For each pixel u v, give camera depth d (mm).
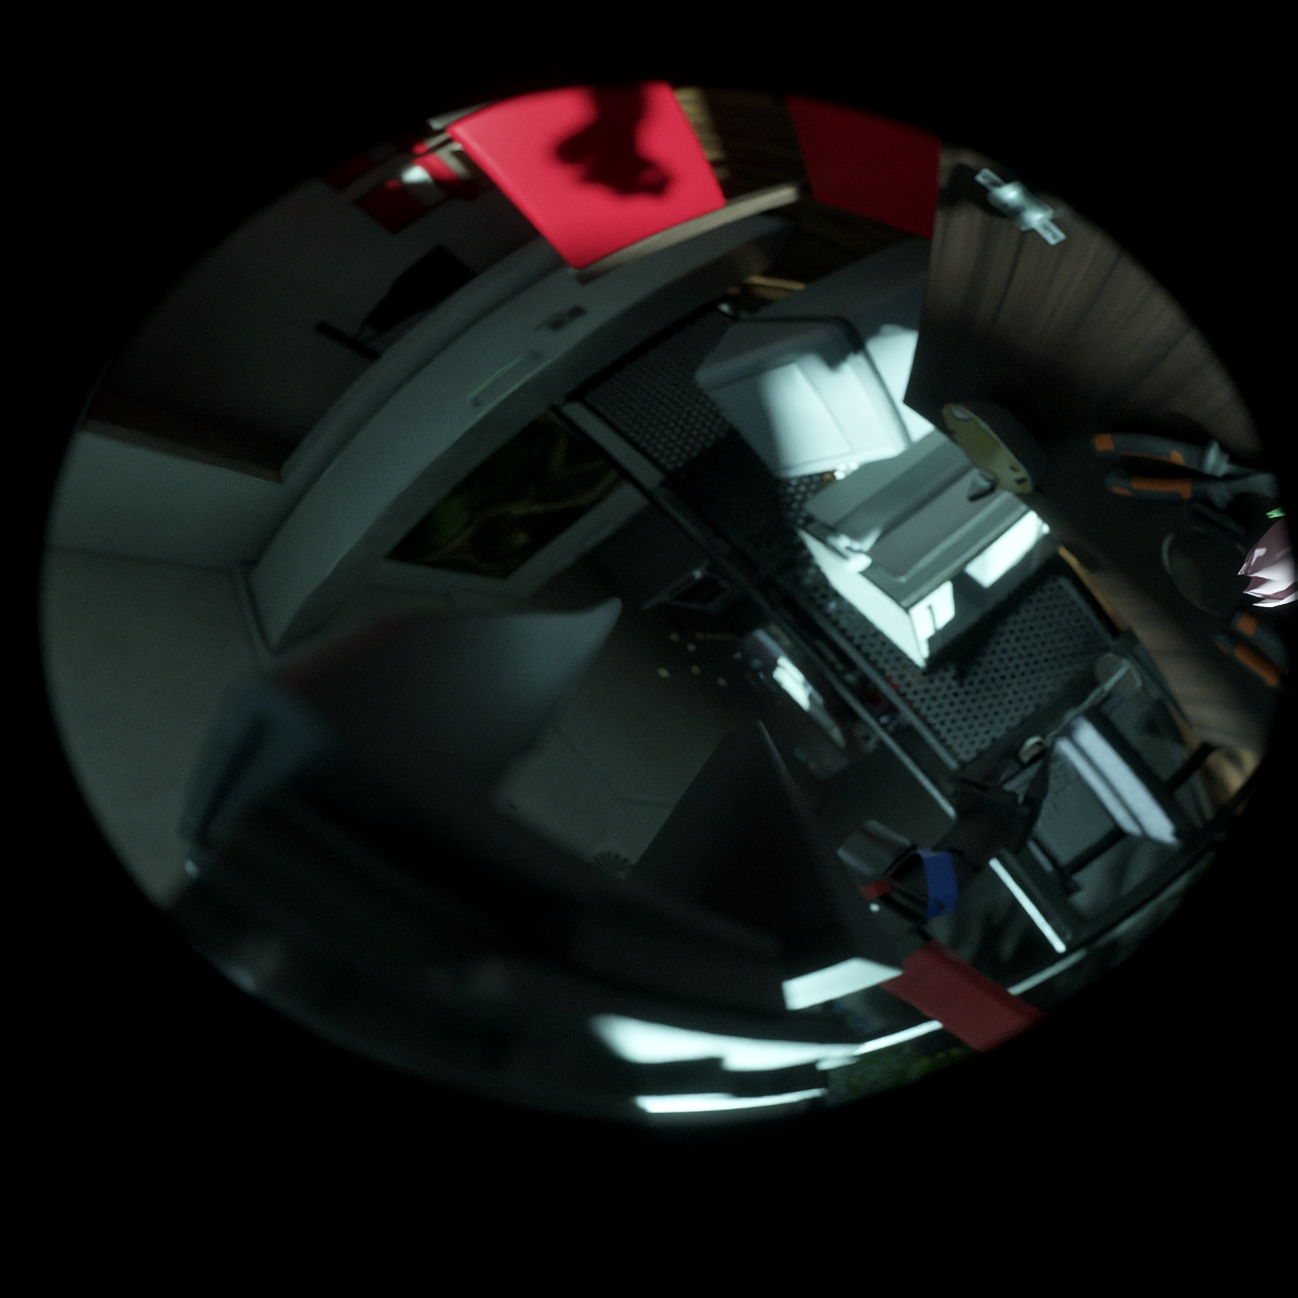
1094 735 806
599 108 233
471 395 1142
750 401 796
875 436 791
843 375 682
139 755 721
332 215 1231
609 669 4187
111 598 889
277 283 1426
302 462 1422
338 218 1275
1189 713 325
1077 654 1350
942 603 977
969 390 366
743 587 1733
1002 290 214
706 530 7391
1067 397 256
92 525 797
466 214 1740
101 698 691
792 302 782
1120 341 162
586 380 2038
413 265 1896
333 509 1350
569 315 1133
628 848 2359
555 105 213
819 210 861
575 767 2688
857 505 987
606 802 2610
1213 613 231
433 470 1297
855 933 51
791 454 900
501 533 2766
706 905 71
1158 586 298
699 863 83
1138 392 182
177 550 1231
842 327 605
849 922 53
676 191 410
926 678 1531
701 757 4123
